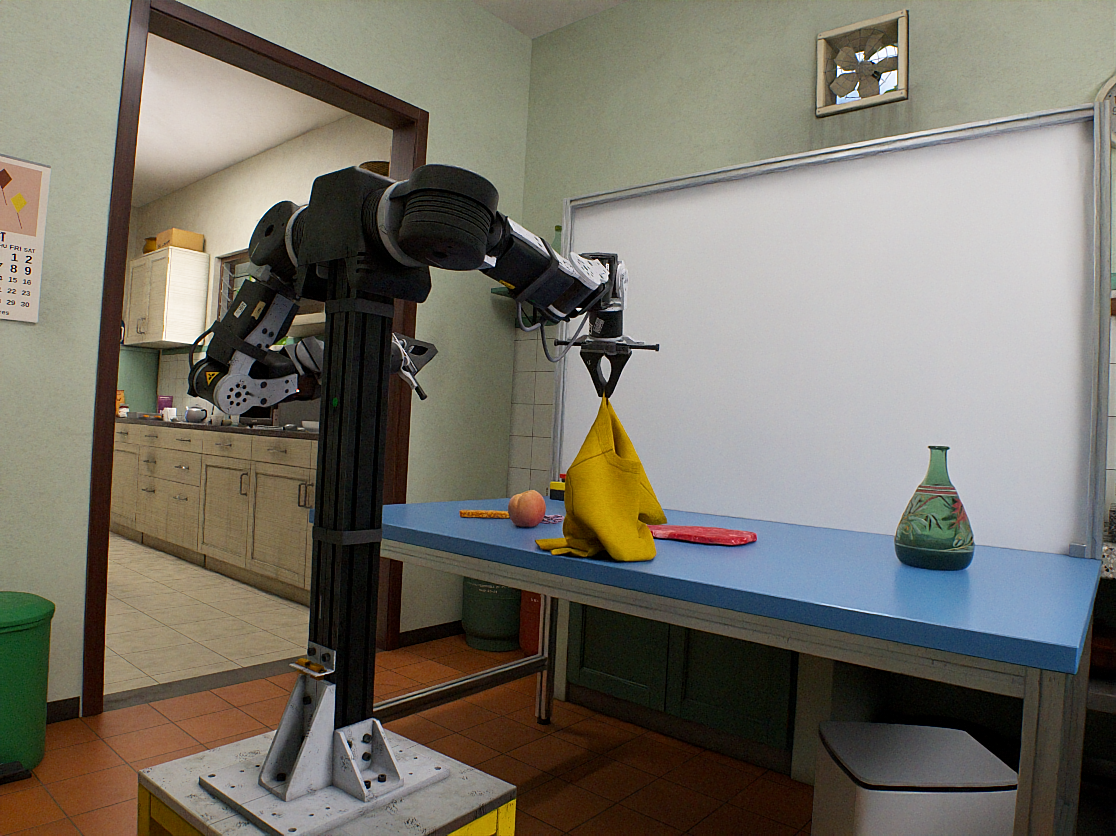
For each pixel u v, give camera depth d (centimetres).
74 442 210.3
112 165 215.7
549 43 348.2
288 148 501.7
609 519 121.4
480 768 198.7
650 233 221.1
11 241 195.4
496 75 338.1
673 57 302.5
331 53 271.8
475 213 81.9
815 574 117.2
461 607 330.2
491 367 341.0
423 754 101.0
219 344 99.3
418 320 307.7
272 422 404.1
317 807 82.9
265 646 294.0
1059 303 154.5
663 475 214.3
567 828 169.8
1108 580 199.6
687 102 297.1
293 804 83.2
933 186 171.8
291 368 105.7
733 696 211.5
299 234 94.8
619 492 123.7
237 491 405.3
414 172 82.5
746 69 280.6
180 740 202.5
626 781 195.3
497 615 304.3
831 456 184.3
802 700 199.1
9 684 170.7
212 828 78.5
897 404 174.9
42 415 203.7
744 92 280.8
